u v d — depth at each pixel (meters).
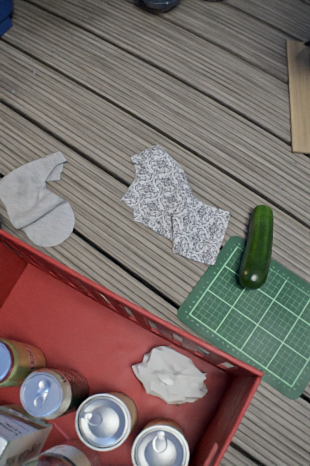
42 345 0.663
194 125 0.792
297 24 0.871
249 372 0.454
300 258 0.704
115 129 0.794
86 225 0.735
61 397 0.497
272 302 0.679
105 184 0.758
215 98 0.814
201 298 0.685
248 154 0.769
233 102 0.806
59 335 0.668
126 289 0.697
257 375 0.440
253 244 0.666
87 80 0.835
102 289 0.473
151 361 0.613
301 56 0.830
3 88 0.838
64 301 0.685
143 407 0.629
